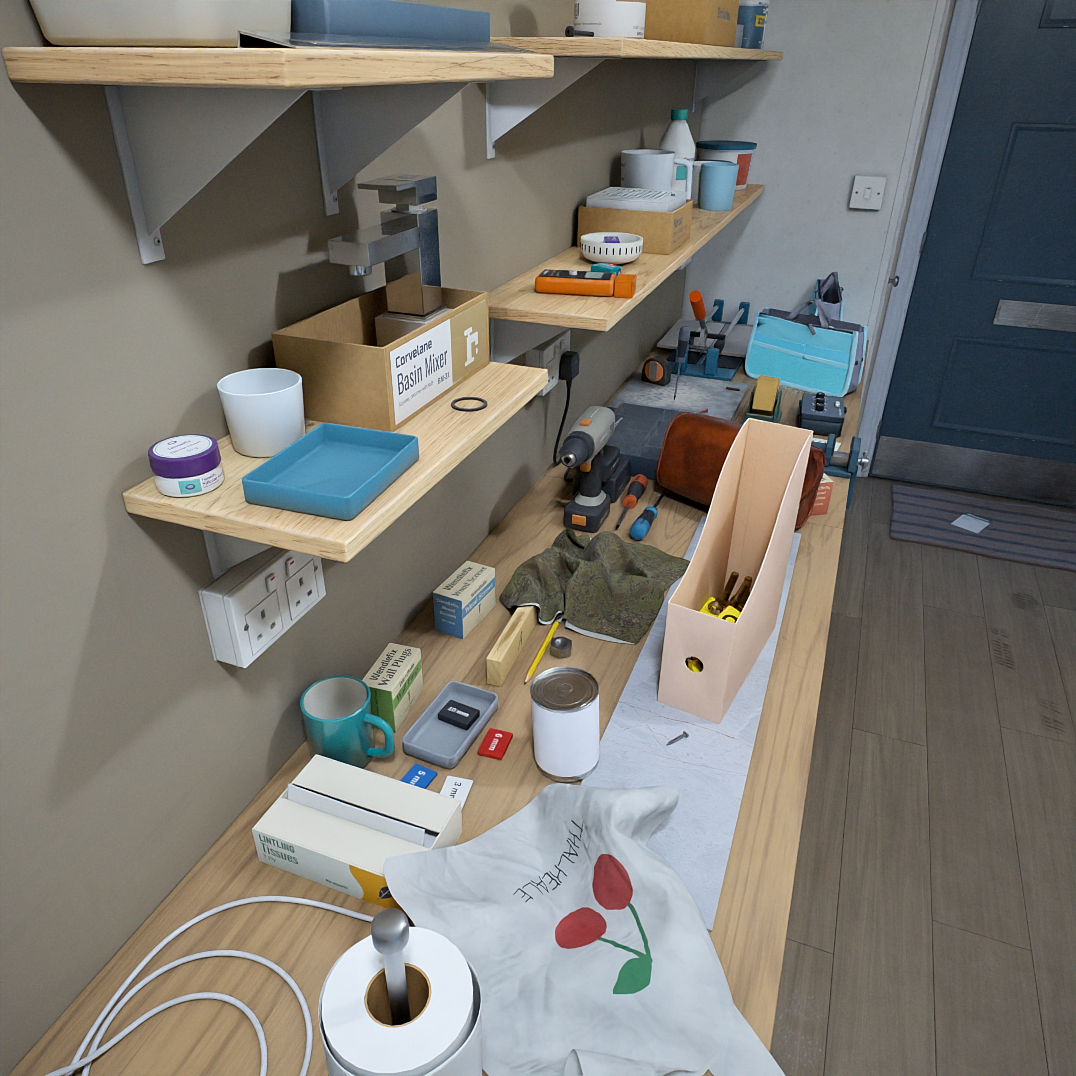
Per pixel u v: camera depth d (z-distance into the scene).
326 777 0.923
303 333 0.841
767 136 2.438
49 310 0.599
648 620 1.265
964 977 1.668
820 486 1.540
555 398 1.707
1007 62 2.832
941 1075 1.506
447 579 1.240
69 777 0.700
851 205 2.420
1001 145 2.946
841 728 2.289
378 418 0.799
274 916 0.829
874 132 2.336
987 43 2.828
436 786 0.979
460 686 1.109
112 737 0.737
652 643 1.216
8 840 0.654
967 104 2.927
